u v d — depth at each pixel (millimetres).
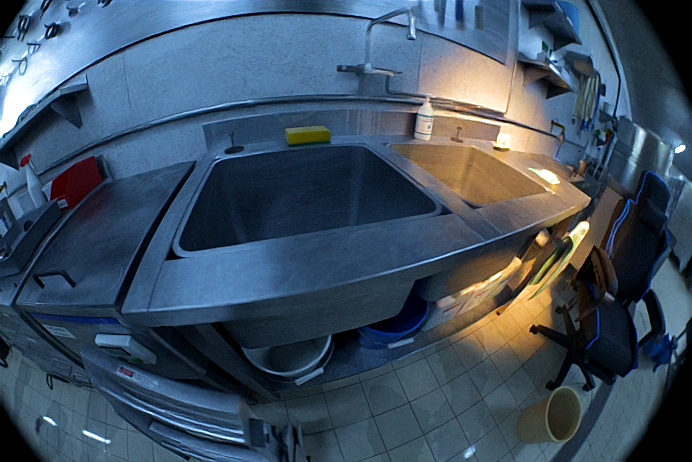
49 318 157
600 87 744
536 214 379
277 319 421
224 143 676
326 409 739
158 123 561
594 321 449
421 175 502
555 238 457
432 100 816
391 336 641
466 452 489
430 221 347
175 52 459
